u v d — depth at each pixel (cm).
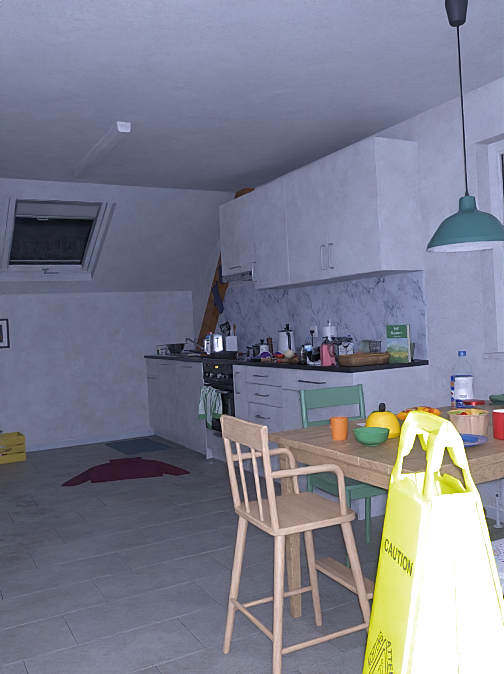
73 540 352.6
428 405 390.3
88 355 660.8
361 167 385.0
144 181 528.0
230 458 219.3
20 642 236.8
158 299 699.7
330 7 249.0
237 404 496.1
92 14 244.6
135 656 222.9
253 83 324.7
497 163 350.3
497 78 333.4
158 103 346.5
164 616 253.4
